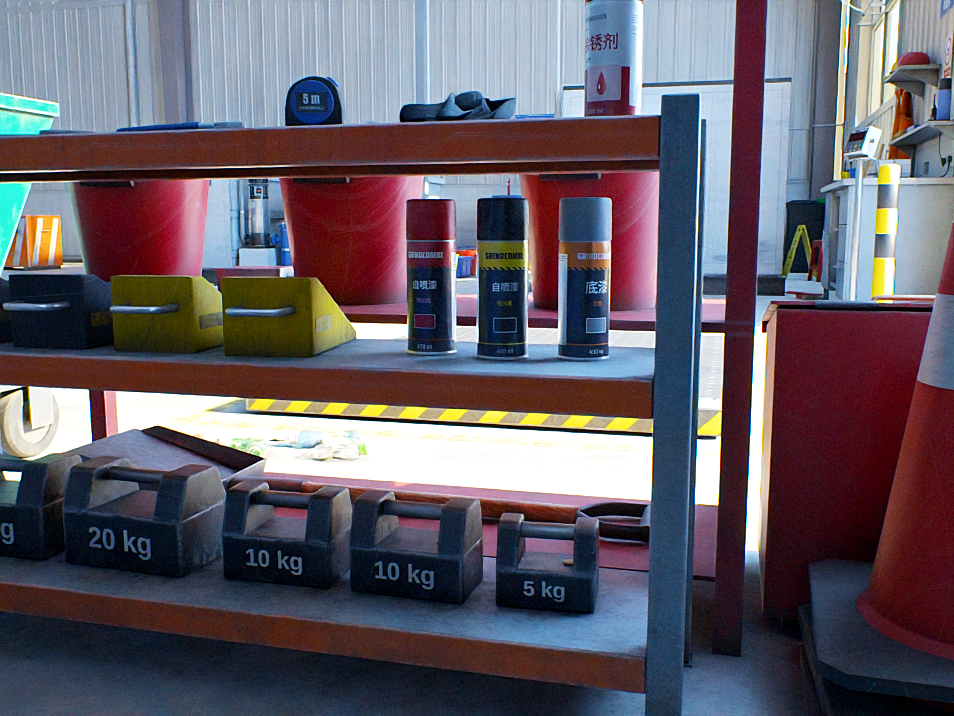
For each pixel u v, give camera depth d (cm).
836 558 134.3
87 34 1526.4
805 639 121.3
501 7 1343.2
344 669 128.5
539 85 1346.0
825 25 1193.5
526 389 104.9
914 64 664.4
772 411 133.9
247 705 118.8
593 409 103.2
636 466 236.8
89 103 1543.1
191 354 121.1
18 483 147.0
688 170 96.8
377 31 1397.7
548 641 109.9
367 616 117.0
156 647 135.1
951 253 104.6
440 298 118.9
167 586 126.7
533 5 1331.9
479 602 121.3
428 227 117.3
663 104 96.5
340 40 1414.8
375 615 117.3
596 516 159.5
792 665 129.4
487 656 110.7
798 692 121.8
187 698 120.5
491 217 113.0
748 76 121.0
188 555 130.3
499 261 113.4
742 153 122.5
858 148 557.2
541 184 142.1
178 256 167.0
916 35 737.3
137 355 120.2
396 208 153.1
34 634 139.3
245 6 1447.4
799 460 133.8
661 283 99.1
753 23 120.0
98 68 1529.7
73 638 138.0
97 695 121.2
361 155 106.2
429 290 118.5
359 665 129.6
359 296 153.7
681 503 101.8
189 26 1472.6
